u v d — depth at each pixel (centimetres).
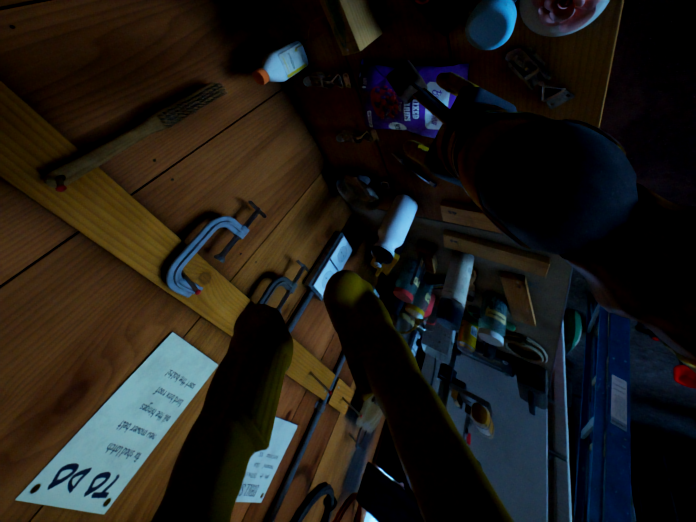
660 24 95.8
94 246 39.8
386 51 49.8
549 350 92.7
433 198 70.2
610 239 11.9
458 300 68.2
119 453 42.9
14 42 33.2
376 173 74.8
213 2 53.1
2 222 32.9
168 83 47.1
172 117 41.7
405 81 20.7
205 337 54.0
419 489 6.3
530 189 12.1
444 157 22.0
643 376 235.8
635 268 11.2
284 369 11.4
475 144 17.9
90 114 39.0
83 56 38.2
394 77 21.2
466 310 103.1
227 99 56.2
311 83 61.0
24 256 34.4
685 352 10.9
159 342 47.2
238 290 57.5
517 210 12.6
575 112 41.4
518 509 102.1
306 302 75.5
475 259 78.8
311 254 79.2
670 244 10.8
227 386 9.6
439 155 22.5
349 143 72.0
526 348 99.9
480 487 6.0
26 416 34.9
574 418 311.5
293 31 56.9
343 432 96.1
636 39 101.2
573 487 332.4
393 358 9.1
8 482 33.9
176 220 48.9
